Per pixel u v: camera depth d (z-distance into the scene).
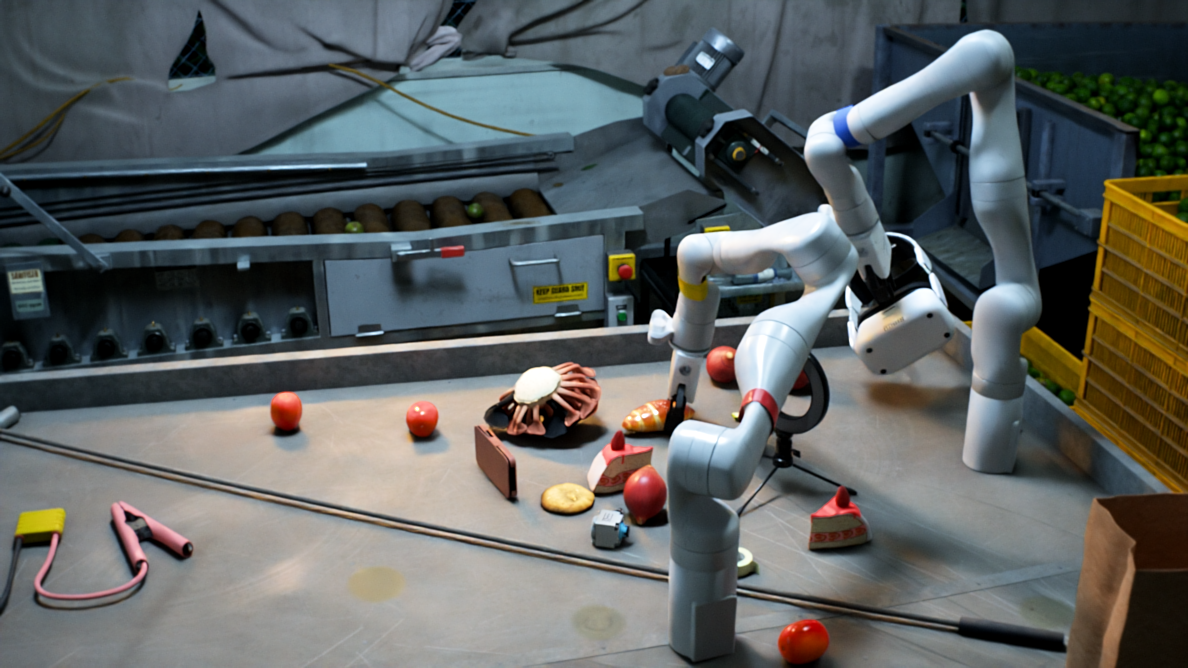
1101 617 1.475
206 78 4.805
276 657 1.795
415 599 1.930
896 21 5.116
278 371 2.561
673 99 4.010
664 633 1.849
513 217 4.189
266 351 3.426
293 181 4.121
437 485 2.243
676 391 2.349
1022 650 1.789
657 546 2.063
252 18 4.515
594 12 4.807
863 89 5.193
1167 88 4.190
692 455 1.685
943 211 4.413
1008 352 2.162
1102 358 3.205
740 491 1.686
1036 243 3.940
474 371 2.637
